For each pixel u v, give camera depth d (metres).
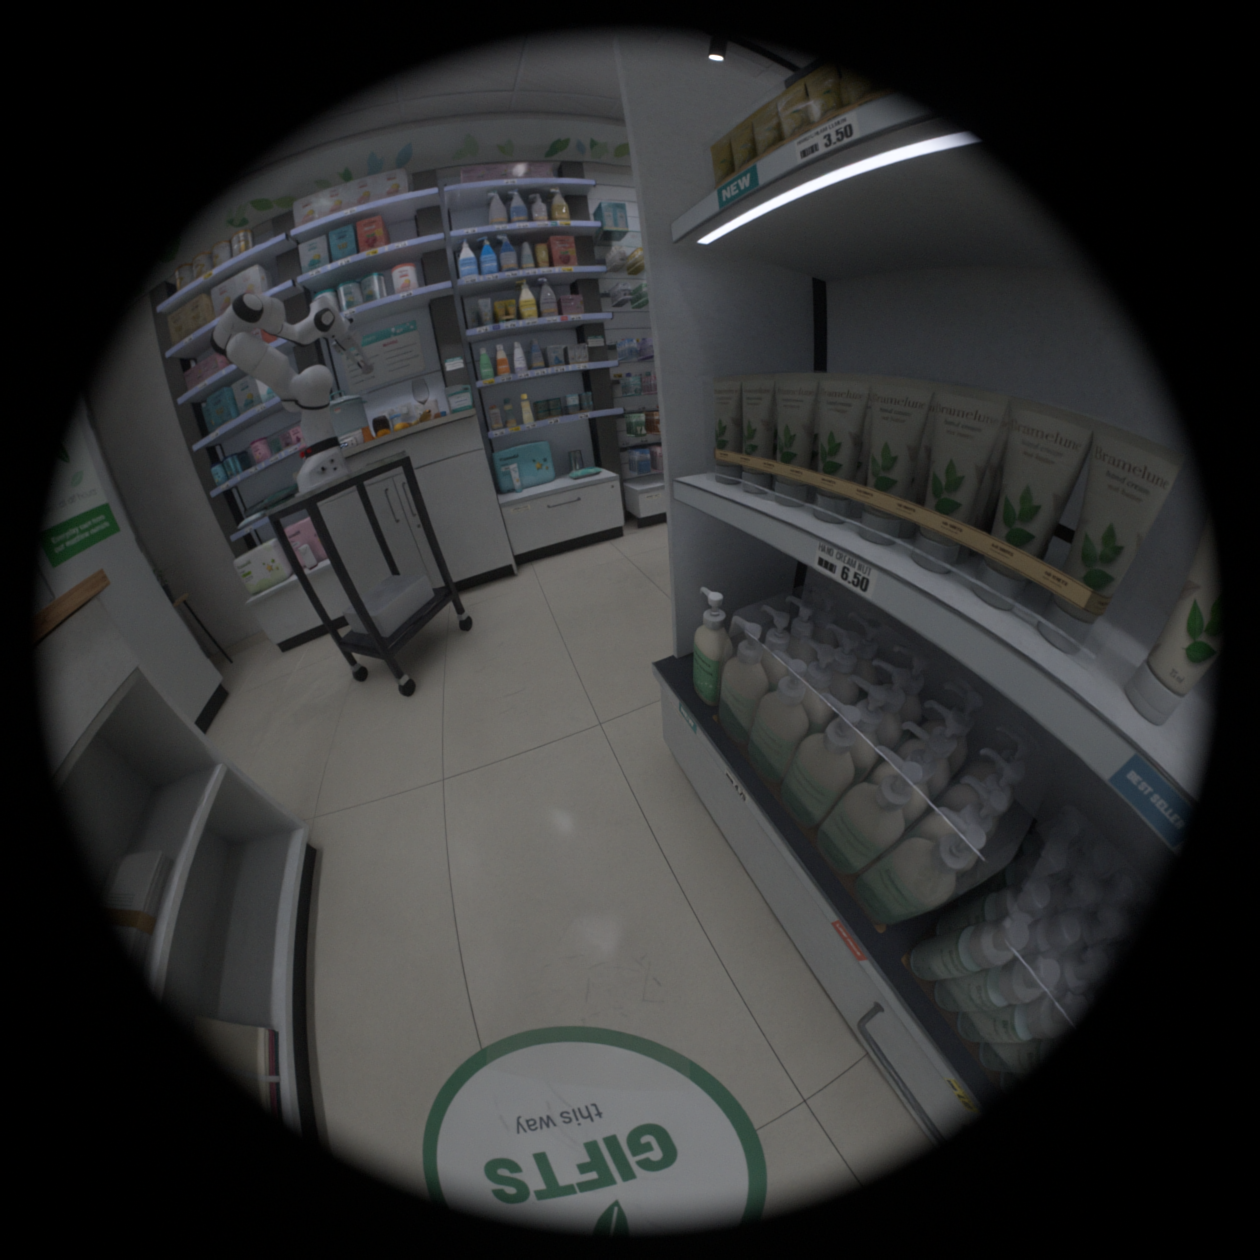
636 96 0.143
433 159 0.728
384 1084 0.244
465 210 0.998
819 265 0.298
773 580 0.694
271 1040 0.191
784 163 0.120
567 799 0.806
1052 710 0.108
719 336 0.389
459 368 1.458
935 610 0.178
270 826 0.569
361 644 1.088
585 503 1.891
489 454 1.867
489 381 1.454
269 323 0.521
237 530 1.271
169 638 0.874
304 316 0.924
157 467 0.851
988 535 0.151
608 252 1.302
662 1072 0.319
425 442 1.294
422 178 0.745
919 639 0.467
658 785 0.815
